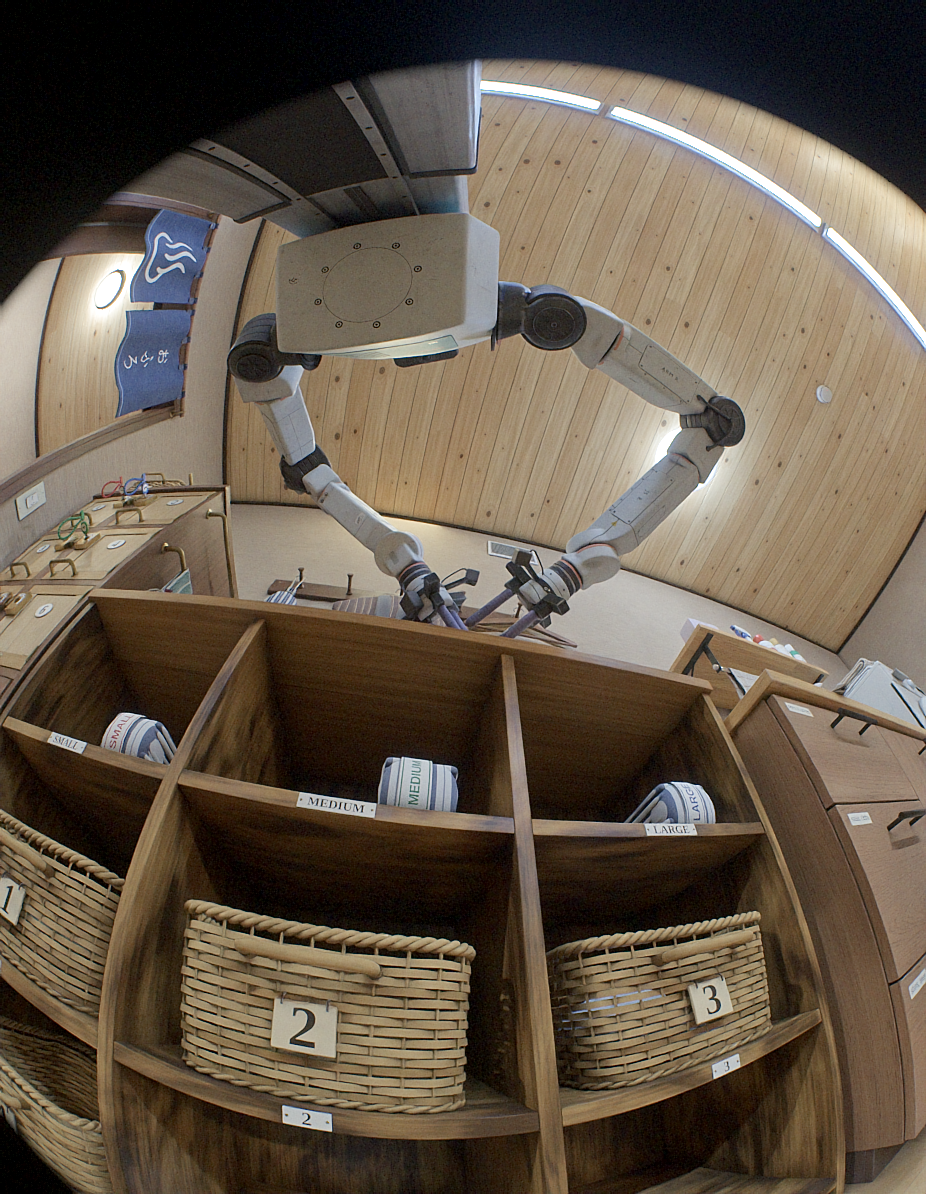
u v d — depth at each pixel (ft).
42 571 1.273
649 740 2.381
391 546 2.212
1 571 1.085
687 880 1.812
